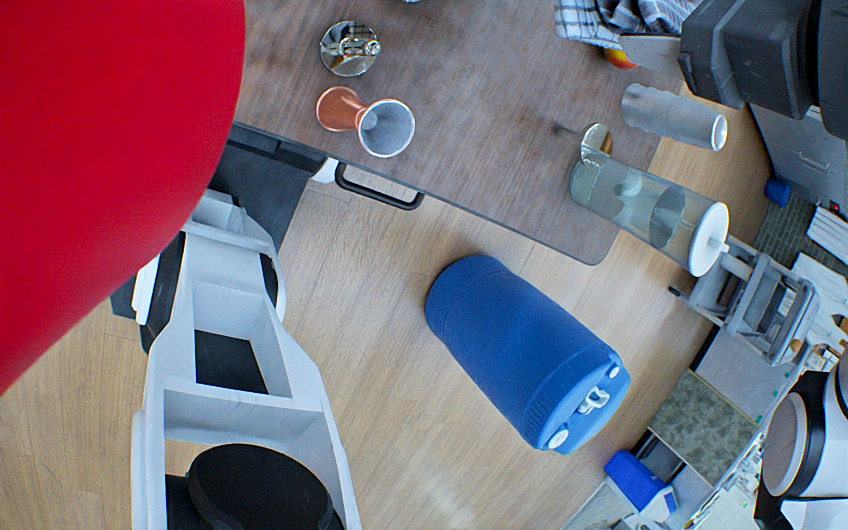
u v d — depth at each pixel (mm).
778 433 220
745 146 2176
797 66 125
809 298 1475
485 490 2459
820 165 1728
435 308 1479
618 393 1147
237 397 320
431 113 465
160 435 252
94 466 1239
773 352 1667
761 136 2254
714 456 2737
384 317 1504
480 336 1268
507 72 477
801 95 135
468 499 2425
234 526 217
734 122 1998
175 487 242
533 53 479
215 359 410
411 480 2052
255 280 499
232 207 750
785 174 2332
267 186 965
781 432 215
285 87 386
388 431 1791
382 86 427
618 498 4258
